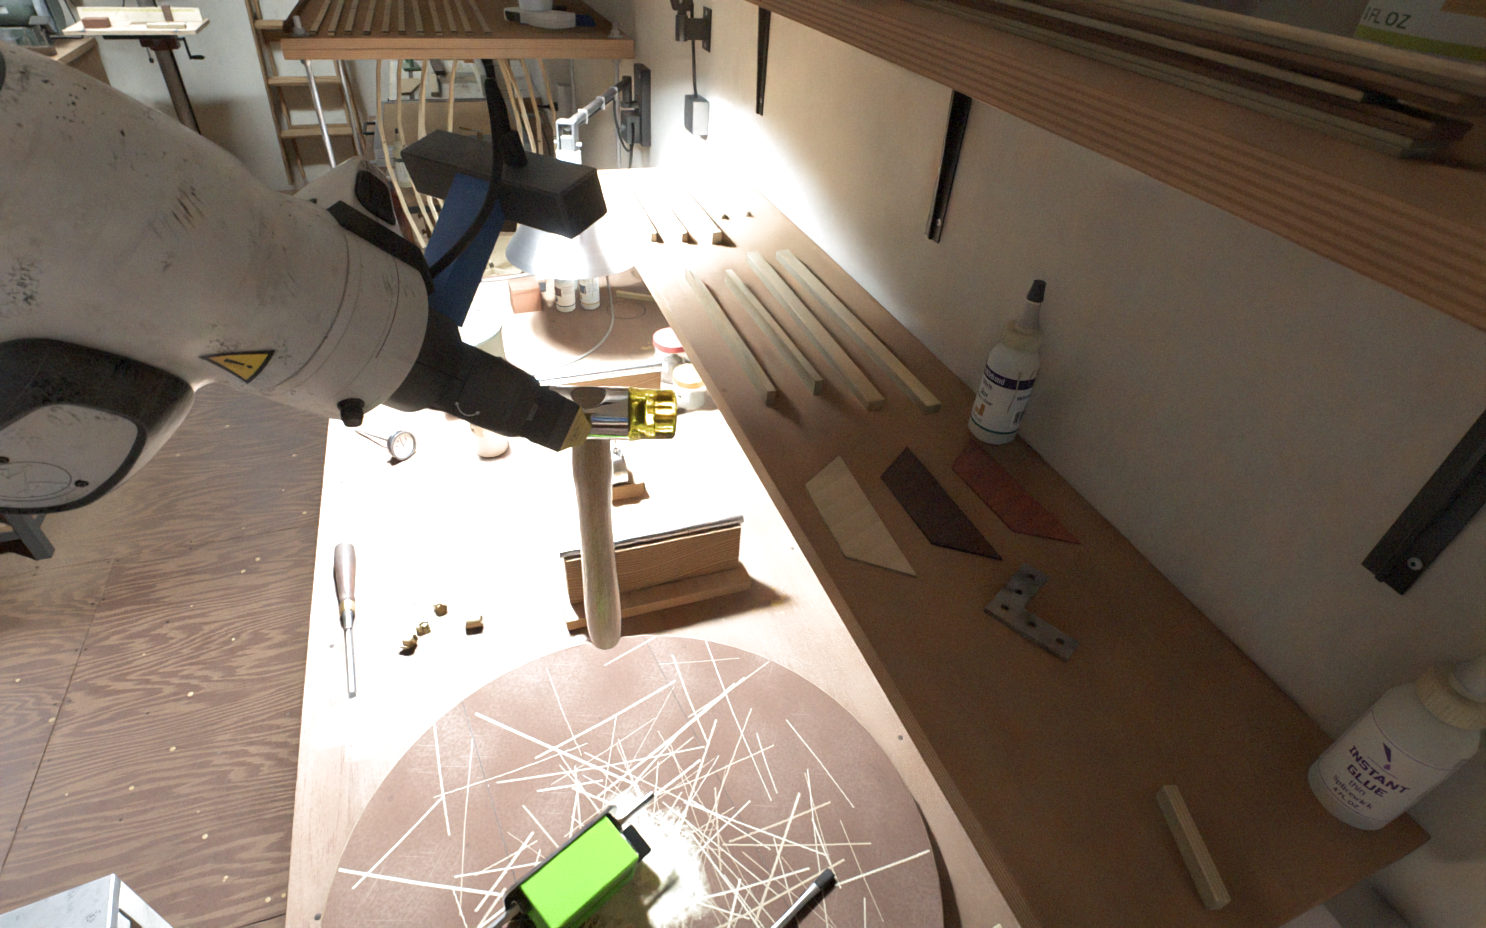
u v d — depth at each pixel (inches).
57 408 9.96
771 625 40.40
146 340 10.24
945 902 29.75
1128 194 20.30
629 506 45.90
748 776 32.57
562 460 48.87
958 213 27.46
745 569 42.54
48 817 62.23
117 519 90.21
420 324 13.48
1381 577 15.49
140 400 10.65
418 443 50.22
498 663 37.10
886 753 33.83
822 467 23.93
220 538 89.21
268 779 66.71
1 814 62.03
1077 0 11.28
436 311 15.03
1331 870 14.72
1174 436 20.25
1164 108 8.65
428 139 16.27
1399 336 14.69
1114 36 10.85
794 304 31.81
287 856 61.69
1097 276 21.84
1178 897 14.13
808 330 30.33
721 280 34.22
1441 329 13.99
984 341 27.34
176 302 10.00
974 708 17.25
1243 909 14.02
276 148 173.75
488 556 42.69
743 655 37.49
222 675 74.64
